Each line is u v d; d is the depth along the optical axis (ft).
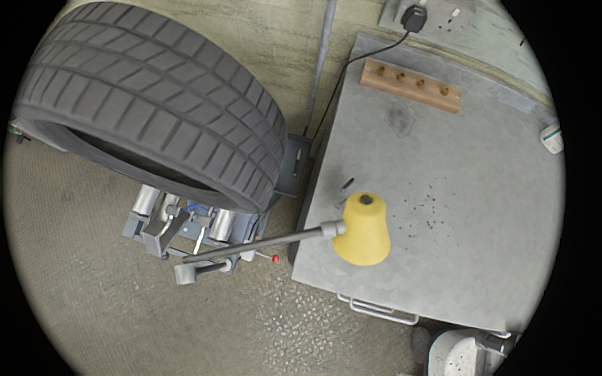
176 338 4.142
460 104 1.979
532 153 1.976
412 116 2.047
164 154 1.059
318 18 2.062
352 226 1.257
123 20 1.013
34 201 4.775
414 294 1.663
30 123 1.332
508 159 1.954
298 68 2.748
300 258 1.728
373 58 2.209
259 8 2.127
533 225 1.794
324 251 1.743
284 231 4.683
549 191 1.877
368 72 2.046
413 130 2.010
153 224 2.282
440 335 3.494
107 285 4.359
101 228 4.653
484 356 3.412
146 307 4.275
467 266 1.713
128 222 2.915
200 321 4.233
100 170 4.984
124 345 4.071
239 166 1.314
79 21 1.010
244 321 4.247
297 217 4.758
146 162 2.728
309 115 2.995
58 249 4.513
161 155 1.067
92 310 4.220
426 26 1.619
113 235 4.620
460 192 1.868
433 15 1.521
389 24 1.845
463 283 1.680
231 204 2.098
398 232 1.782
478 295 1.654
